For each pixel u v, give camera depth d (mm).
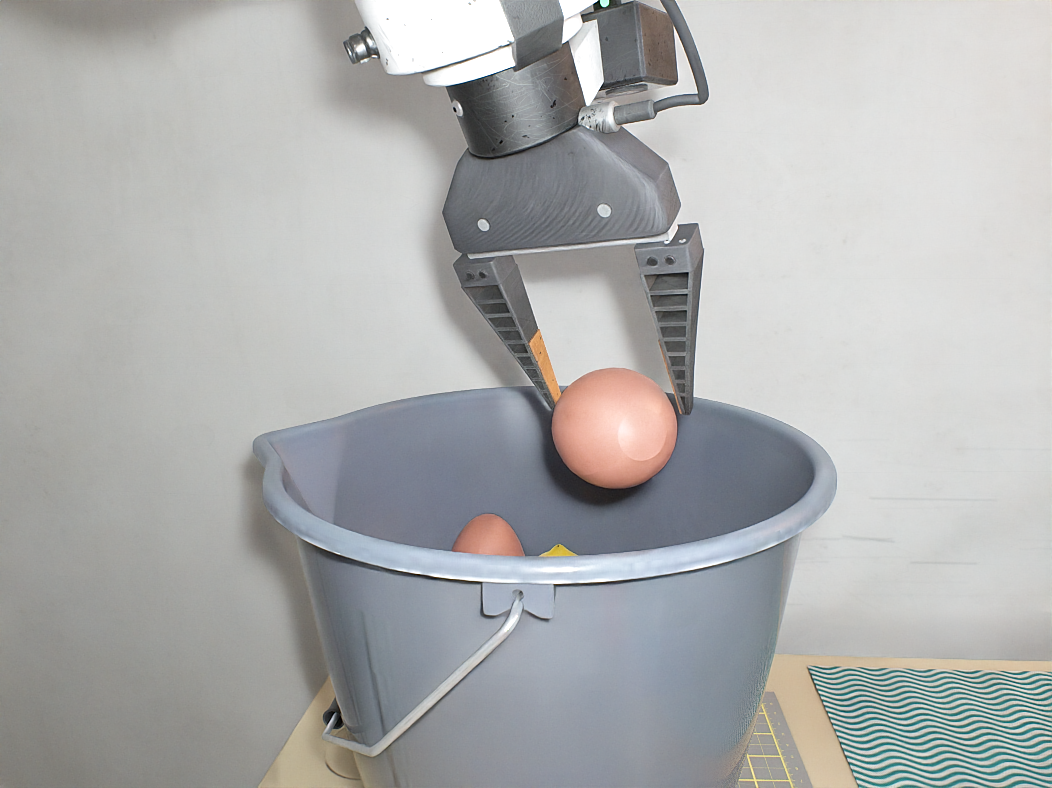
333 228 667
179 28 642
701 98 242
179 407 730
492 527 503
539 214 291
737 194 617
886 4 569
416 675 302
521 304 345
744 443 460
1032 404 626
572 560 261
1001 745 530
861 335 632
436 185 647
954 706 578
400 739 324
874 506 665
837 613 694
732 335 646
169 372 722
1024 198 589
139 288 705
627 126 616
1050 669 623
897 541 670
